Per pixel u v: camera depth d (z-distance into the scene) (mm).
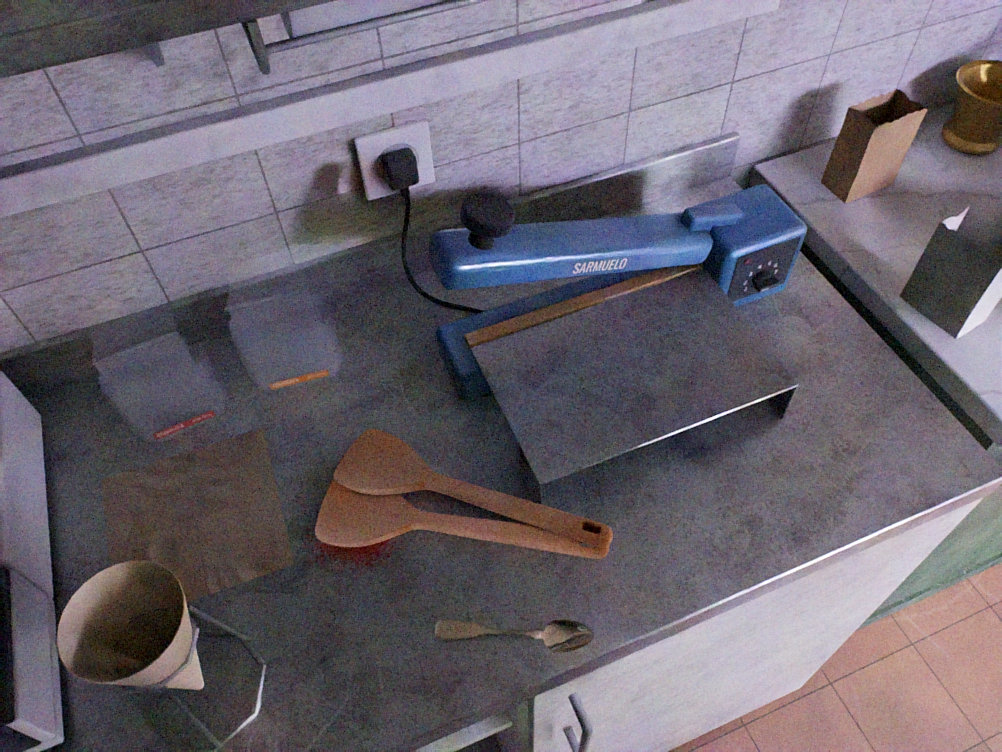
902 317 966
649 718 1088
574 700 804
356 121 821
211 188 838
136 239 849
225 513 832
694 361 853
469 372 864
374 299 1012
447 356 886
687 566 781
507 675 724
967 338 942
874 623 1638
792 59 1028
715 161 1096
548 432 804
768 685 1289
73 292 867
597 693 852
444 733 719
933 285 935
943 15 1076
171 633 664
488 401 909
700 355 858
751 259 893
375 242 974
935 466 839
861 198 1096
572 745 908
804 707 1544
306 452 876
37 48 445
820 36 1016
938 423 872
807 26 995
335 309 1003
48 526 831
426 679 724
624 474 846
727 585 768
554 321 894
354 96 798
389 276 1017
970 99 1089
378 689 720
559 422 811
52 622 750
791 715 1536
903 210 1079
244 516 830
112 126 748
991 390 896
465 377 864
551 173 1012
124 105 738
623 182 1055
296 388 930
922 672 1577
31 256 816
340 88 792
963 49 1145
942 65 1154
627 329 883
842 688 1563
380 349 961
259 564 797
